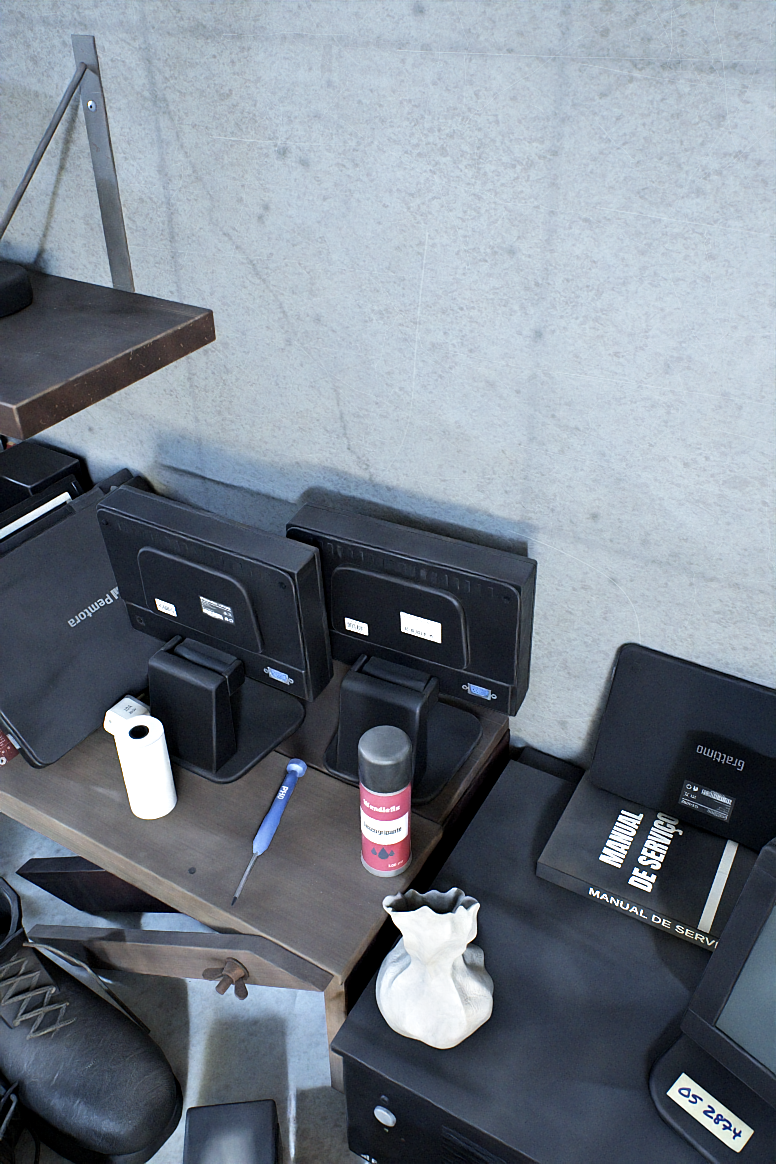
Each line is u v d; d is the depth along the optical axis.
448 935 0.609
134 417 0.948
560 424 0.711
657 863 0.752
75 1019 0.772
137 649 0.910
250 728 0.868
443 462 0.783
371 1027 0.665
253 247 0.771
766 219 0.571
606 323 0.654
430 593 0.731
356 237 0.719
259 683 0.918
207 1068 0.824
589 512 0.736
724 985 0.595
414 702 0.766
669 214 0.597
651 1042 0.654
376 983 0.678
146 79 0.743
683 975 0.694
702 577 0.715
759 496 0.660
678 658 0.759
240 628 0.776
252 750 0.846
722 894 0.729
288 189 0.728
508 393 0.720
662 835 0.774
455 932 0.611
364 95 0.660
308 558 0.726
